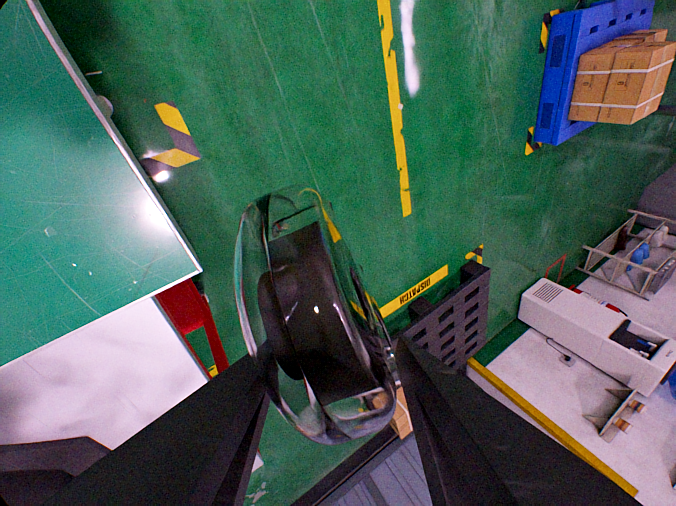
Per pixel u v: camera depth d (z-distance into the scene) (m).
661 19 1.976
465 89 1.323
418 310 1.728
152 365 0.365
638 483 1.761
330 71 0.987
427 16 1.084
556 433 2.049
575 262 3.052
